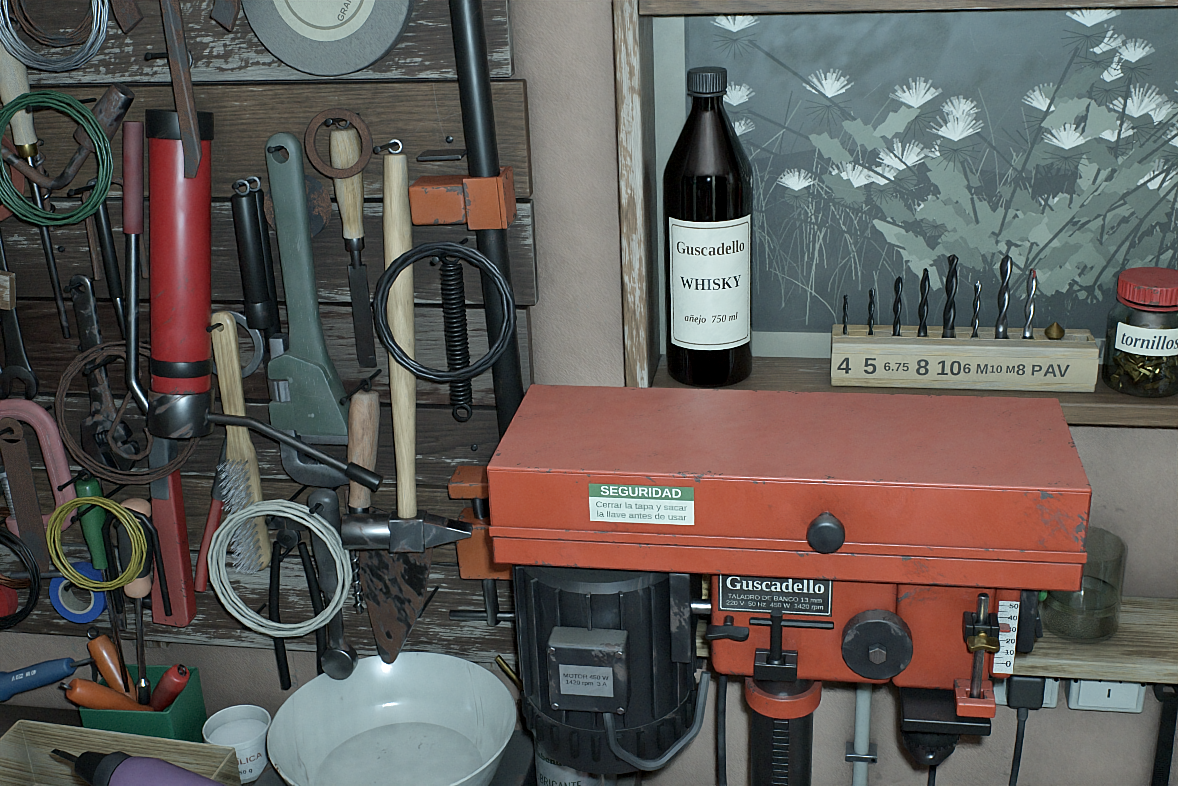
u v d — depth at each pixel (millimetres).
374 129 1208
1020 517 923
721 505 958
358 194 1183
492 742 1335
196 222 1205
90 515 1356
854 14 1123
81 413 1376
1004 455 959
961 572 947
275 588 1377
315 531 1265
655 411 1055
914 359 1159
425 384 1298
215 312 1264
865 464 955
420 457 1329
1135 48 1096
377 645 1365
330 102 1205
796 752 1096
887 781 1425
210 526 1352
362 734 1378
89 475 1351
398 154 1188
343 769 1328
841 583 1002
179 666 1414
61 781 1430
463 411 1302
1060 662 1201
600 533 980
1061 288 1182
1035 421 1009
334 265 1265
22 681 1439
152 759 1152
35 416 1317
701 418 1040
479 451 1316
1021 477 927
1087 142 1131
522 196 1209
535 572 1043
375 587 1357
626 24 1069
